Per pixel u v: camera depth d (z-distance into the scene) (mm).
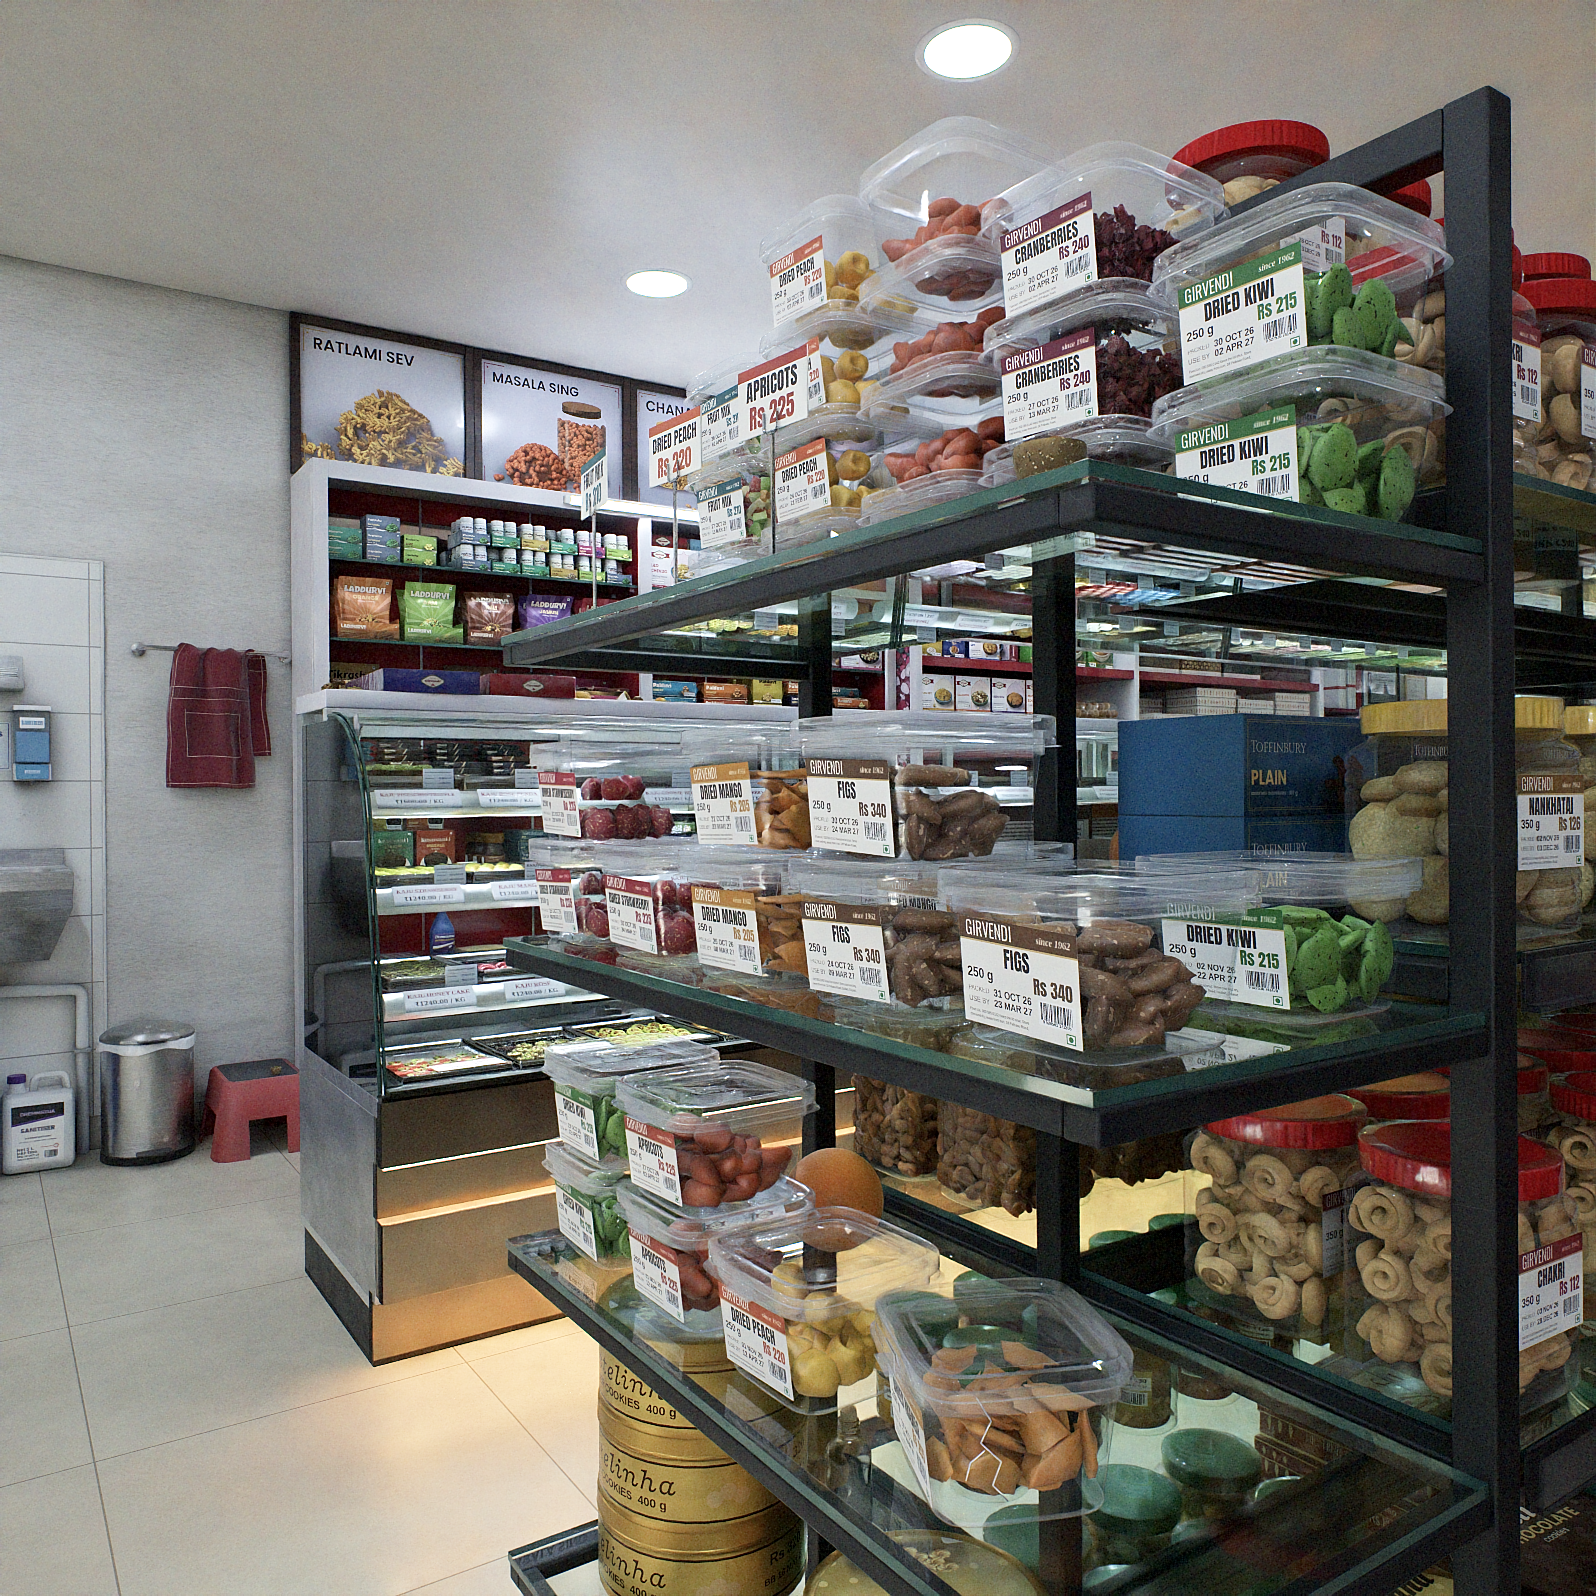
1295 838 862
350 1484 1880
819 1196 962
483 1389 2178
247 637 3925
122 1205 3176
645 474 4698
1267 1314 815
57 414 3638
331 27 2523
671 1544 931
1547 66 2692
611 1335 863
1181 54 2638
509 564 4137
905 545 586
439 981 2419
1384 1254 754
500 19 2501
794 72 2693
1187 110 2855
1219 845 847
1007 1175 1037
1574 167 3131
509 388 4398
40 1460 1955
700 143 2984
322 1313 2503
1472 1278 662
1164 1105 510
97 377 3696
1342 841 894
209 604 3864
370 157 3038
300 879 2732
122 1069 3508
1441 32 2568
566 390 4519
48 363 3626
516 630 4203
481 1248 2309
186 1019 3824
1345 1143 814
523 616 4283
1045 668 922
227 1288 2634
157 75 2686
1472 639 659
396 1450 1977
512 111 2838
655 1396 932
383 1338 2276
